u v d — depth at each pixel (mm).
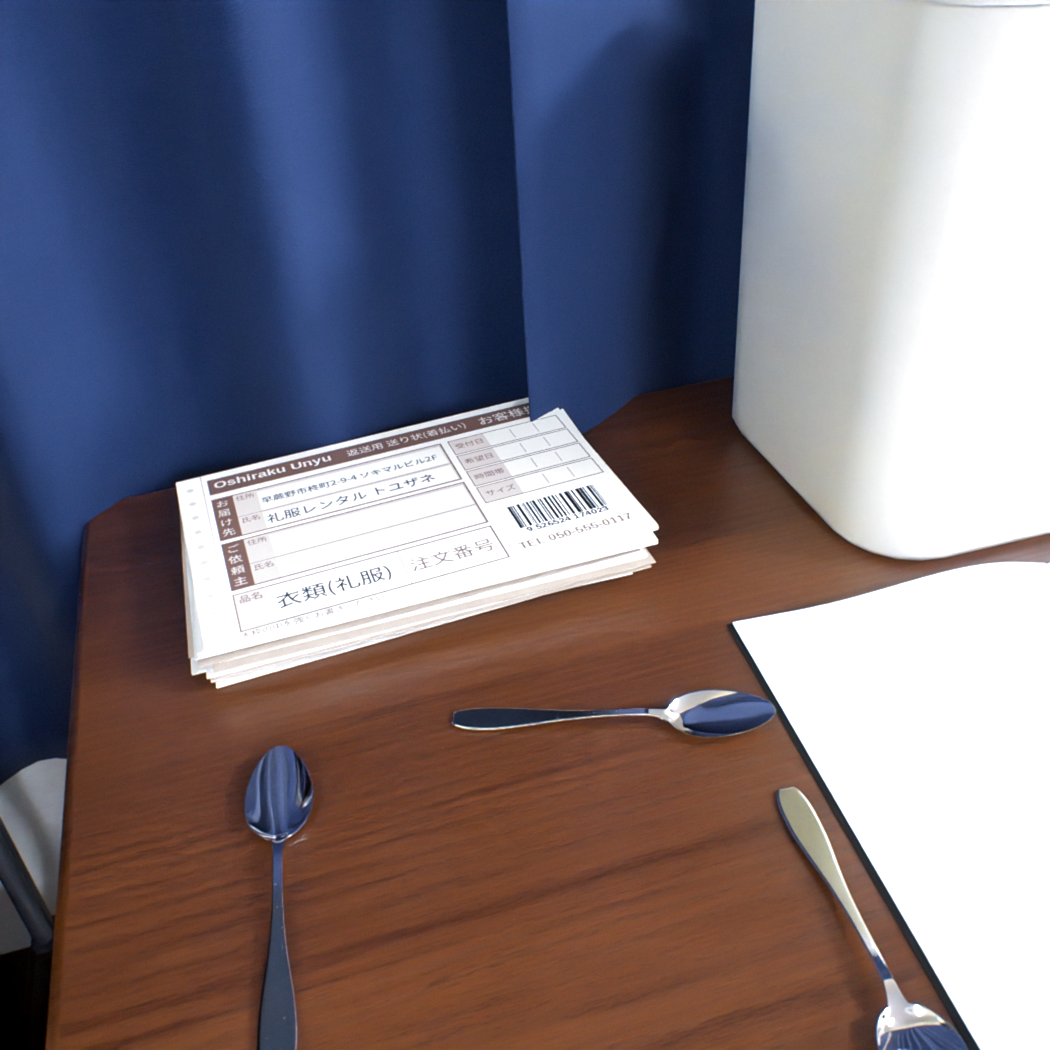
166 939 351
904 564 493
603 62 507
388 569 474
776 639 451
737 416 593
